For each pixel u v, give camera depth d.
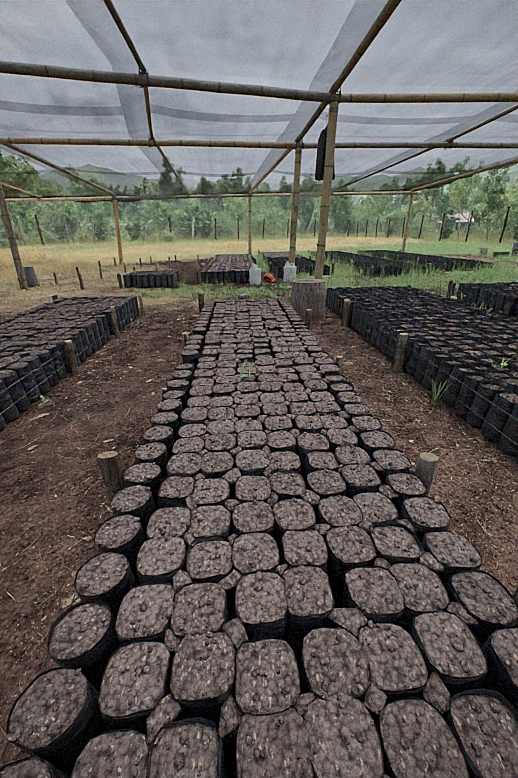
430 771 0.361
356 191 10.441
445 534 0.645
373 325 2.323
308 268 5.692
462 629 0.491
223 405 1.149
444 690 0.431
